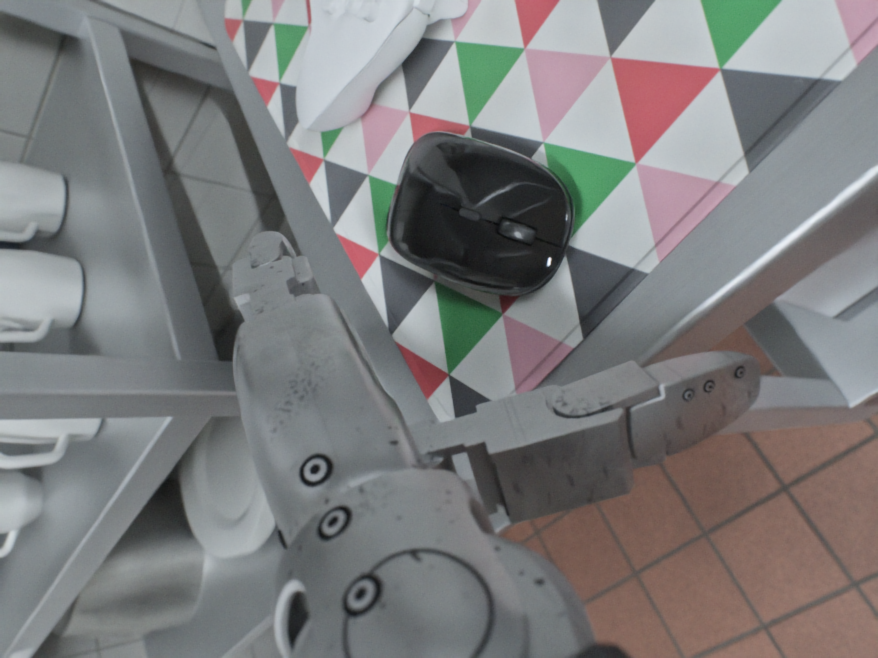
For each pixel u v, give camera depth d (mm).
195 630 1105
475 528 132
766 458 1020
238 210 929
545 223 256
